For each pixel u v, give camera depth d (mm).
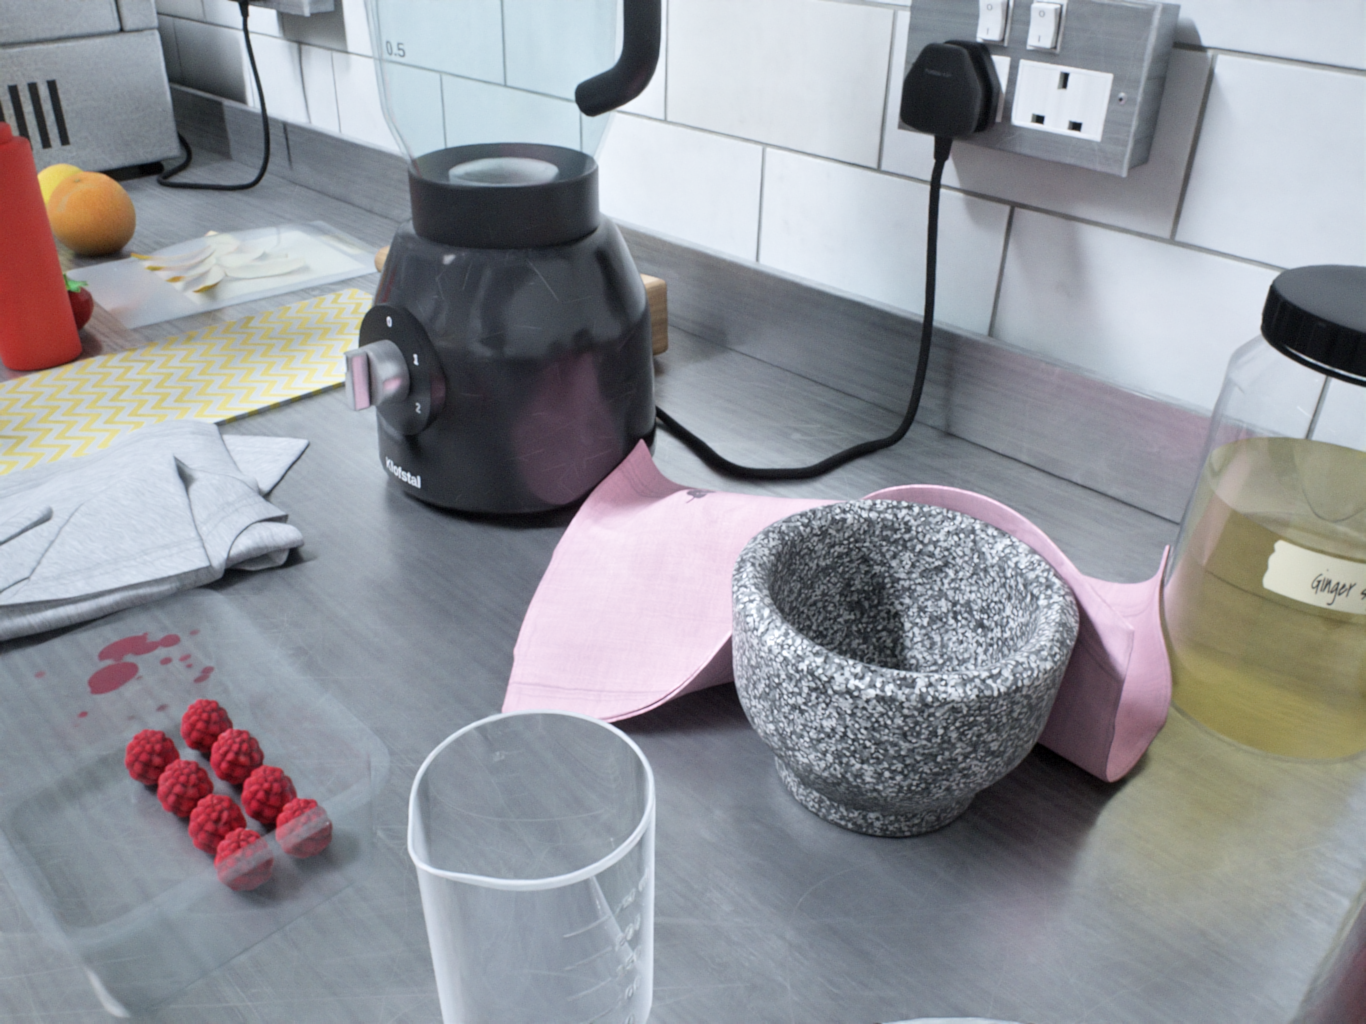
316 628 538
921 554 467
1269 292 427
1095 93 573
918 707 366
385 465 644
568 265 575
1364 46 515
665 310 810
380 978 371
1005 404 693
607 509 623
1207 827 437
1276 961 382
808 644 381
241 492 607
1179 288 623
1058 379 660
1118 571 595
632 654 522
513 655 524
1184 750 475
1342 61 524
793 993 370
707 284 842
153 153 1264
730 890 407
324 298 919
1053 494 666
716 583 566
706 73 812
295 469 674
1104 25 557
